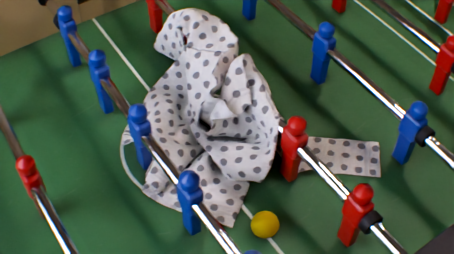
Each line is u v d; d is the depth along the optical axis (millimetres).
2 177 755
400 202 751
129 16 990
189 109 828
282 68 913
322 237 714
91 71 772
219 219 717
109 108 822
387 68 923
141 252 692
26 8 886
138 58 919
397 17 879
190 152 773
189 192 634
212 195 741
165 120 799
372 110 860
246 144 758
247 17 975
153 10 909
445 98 883
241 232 716
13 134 696
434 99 881
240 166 732
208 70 794
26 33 919
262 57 929
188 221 681
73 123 824
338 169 782
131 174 769
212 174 762
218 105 737
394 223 729
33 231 703
